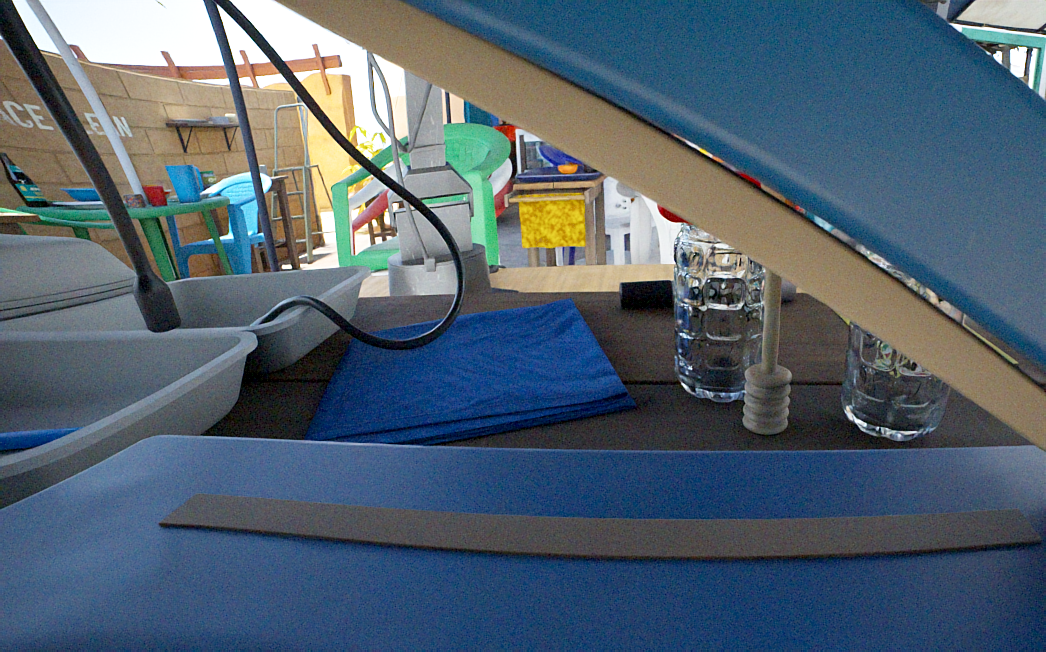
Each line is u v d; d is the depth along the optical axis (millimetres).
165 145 3163
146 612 91
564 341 332
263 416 258
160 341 262
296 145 4447
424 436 239
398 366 303
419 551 111
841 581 105
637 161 81
